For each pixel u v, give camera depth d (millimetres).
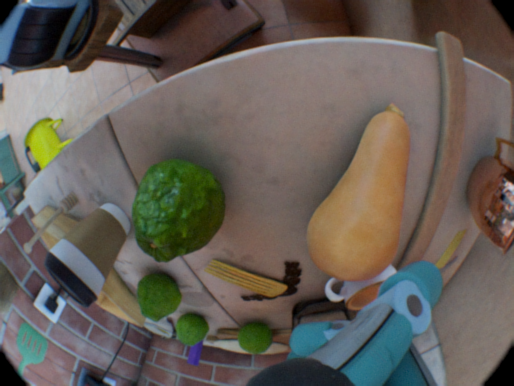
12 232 156
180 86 109
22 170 1374
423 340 332
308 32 690
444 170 107
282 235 169
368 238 89
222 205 120
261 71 102
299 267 193
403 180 88
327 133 118
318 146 124
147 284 196
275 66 99
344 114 110
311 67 97
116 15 166
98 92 880
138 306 311
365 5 420
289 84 104
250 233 170
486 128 81
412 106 97
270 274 203
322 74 98
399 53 80
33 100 824
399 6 259
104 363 268
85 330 280
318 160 129
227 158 134
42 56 94
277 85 105
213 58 700
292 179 139
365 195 94
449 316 258
